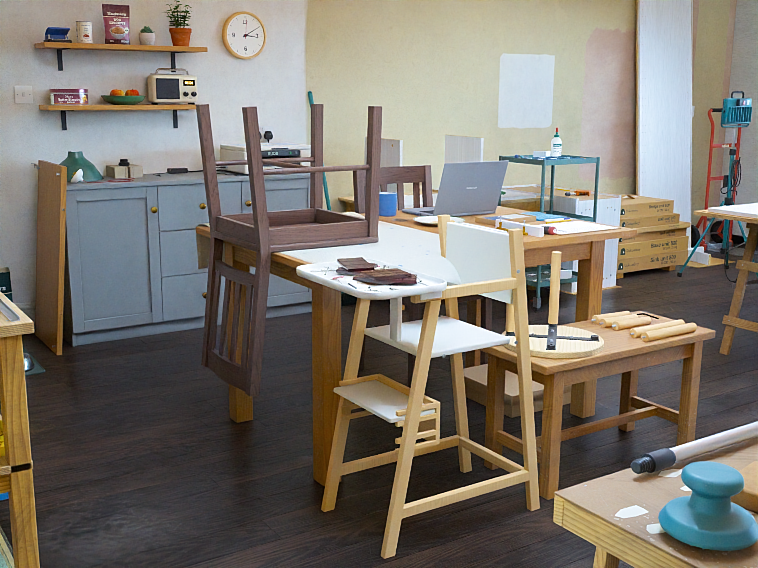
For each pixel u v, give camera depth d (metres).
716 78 7.403
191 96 4.885
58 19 4.566
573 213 5.656
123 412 3.594
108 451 3.209
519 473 2.725
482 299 3.923
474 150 5.418
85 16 4.634
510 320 2.955
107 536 2.603
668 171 7.054
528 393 2.677
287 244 2.902
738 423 3.524
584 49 6.552
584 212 5.679
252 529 2.651
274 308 5.090
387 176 4.079
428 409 2.507
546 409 2.811
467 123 6.094
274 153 4.914
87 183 4.416
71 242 4.378
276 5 5.193
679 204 7.161
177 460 3.136
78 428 3.422
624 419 3.211
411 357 3.746
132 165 4.759
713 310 5.332
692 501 1.077
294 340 4.635
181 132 5.022
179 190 4.628
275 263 3.072
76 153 4.537
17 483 1.878
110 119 4.797
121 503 2.810
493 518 2.730
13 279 4.674
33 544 1.920
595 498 1.190
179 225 4.662
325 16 5.375
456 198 3.667
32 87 4.557
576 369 2.833
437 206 3.633
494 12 6.050
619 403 3.739
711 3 7.206
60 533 2.619
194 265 4.747
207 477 3.002
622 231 3.377
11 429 1.851
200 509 2.774
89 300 4.485
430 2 5.760
